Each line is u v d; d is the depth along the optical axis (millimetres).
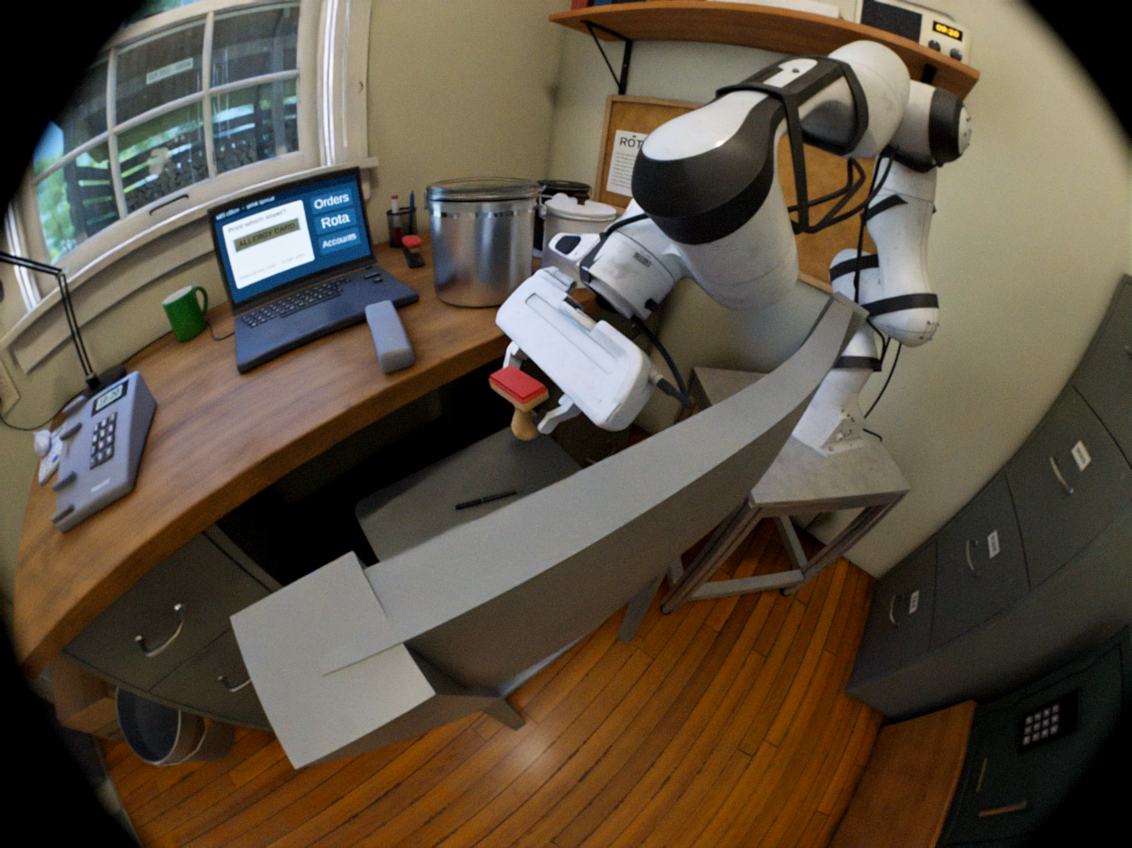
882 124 194
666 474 94
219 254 418
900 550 952
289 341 440
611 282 305
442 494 650
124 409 244
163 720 325
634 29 599
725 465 105
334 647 52
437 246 517
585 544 77
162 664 245
